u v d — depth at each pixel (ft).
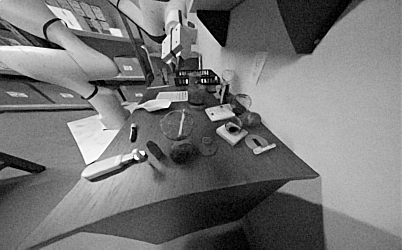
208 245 2.190
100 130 2.119
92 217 0.685
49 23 1.413
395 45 0.634
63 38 1.465
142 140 1.137
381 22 0.666
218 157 0.978
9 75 5.640
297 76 0.973
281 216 1.346
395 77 0.631
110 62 1.729
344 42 0.752
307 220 1.076
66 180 3.178
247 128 1.314
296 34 0.807
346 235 0.873
